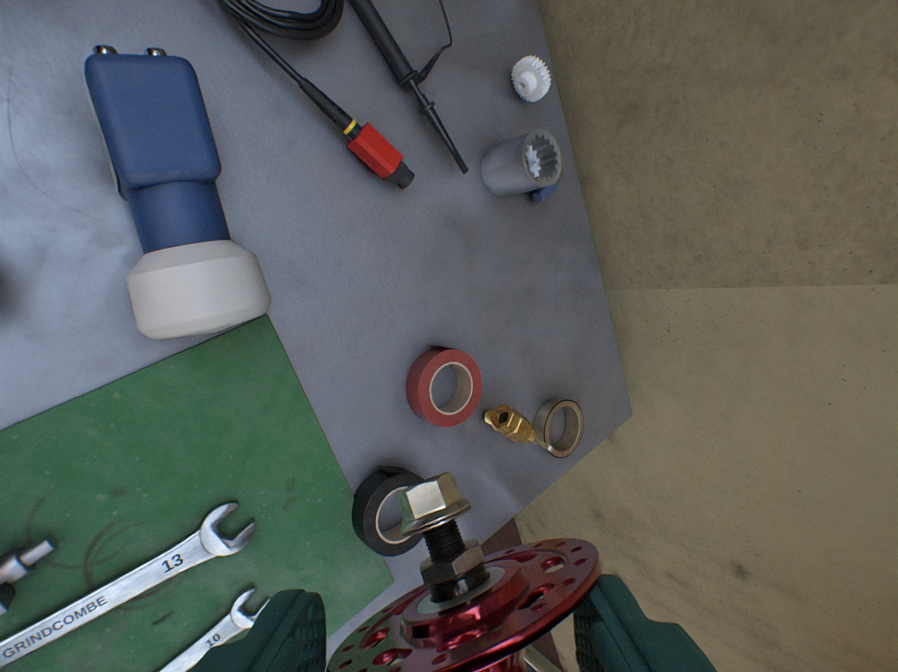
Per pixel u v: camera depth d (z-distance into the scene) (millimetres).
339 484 314
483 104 368
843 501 381
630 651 84
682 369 450
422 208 342
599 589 106
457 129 356
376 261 324
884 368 324
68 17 227
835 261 321
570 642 867
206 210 222
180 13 252
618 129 405
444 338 358
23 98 219
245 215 275
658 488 537
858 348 331
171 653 262
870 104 277
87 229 235
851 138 290
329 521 311
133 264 246
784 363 374
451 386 364
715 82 335
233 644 91
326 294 305
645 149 394
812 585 432
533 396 413
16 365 222
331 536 312
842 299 327
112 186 239
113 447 243
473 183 366
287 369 291
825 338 344
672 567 571
